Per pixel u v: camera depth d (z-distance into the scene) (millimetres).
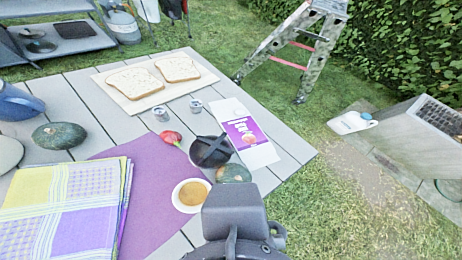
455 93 1259
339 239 897
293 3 1682
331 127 1311
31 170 244
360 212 1000
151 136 333
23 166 269
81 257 215
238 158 343
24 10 865
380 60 1457
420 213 1063
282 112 1331
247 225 70
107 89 365
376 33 1357
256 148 354
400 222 1011
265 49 1009
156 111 333
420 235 989
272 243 79
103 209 244
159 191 284
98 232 230
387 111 1261
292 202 946
